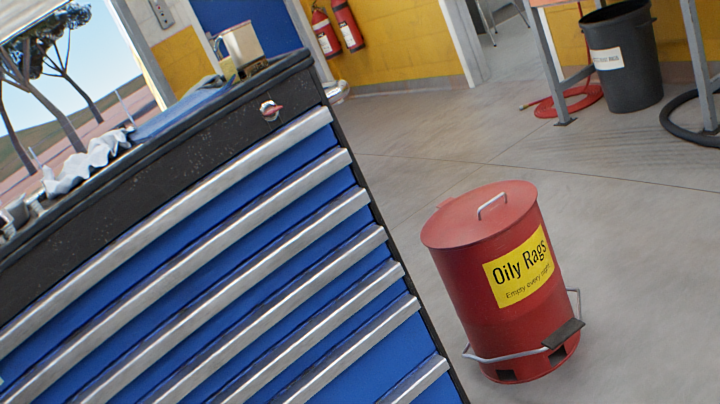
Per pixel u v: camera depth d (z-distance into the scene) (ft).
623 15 8.463
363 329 3.429
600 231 7.012
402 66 15.557
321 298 3.229
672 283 5.850
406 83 15.933
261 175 2.830
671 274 5.961
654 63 9.116
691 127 8.345
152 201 2.532
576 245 6.958
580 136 9.389
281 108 2.776
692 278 5.804
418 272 7.799
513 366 5.426
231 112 2.635
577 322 5.147
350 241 3.237
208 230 2.783
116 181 2.396
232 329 2.966
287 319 3.140
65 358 2.402
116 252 2.426
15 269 2.232
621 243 6.674
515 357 5.211
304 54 2.747
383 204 10.109
